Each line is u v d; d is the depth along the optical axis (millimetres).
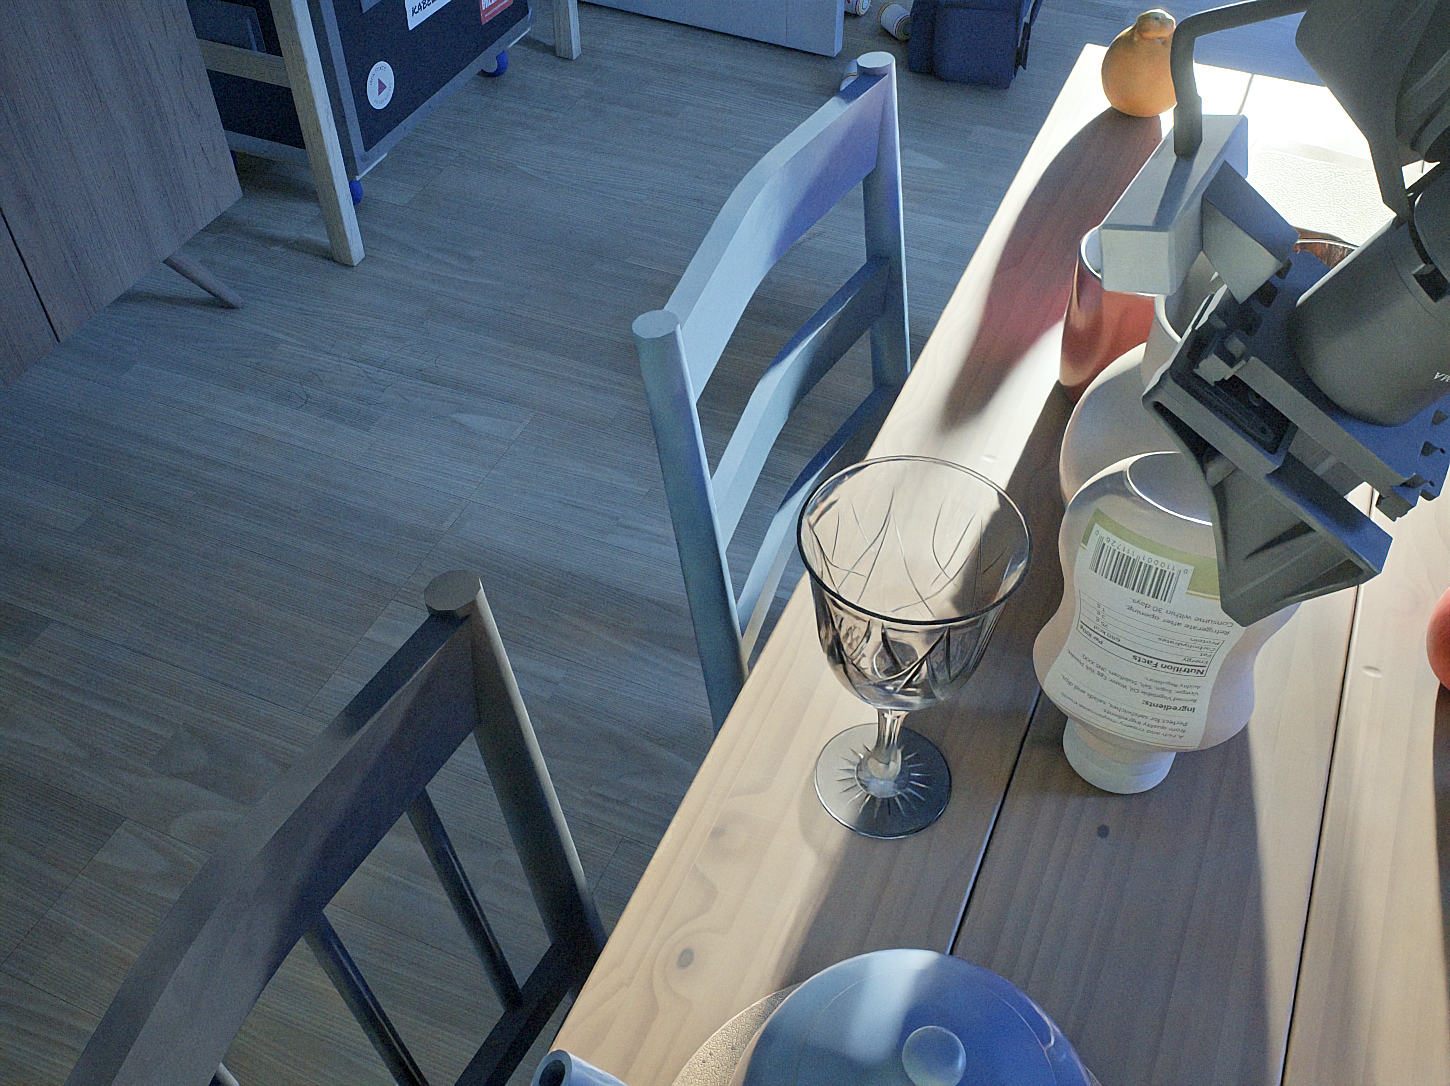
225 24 2151
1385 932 612
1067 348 842
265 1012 1375
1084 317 814
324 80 2057
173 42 1829
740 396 2031
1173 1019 585
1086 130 1094
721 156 2497
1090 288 799
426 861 1493
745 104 2627
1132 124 1100
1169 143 493
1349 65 437
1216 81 1148
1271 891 626
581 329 2144
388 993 1388
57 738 1608
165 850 1503
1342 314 458
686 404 797
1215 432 472
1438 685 708
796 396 1020
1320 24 441
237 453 1949
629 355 2099
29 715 1631
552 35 2827
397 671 606
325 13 2068
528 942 1426
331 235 2233
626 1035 581
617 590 1765
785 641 730
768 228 909
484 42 2495
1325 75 451
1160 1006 589
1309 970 600
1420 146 438
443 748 650
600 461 1934
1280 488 474
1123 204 463
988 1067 434
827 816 655
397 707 600
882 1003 452
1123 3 2917
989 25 2570
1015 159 2486
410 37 2284
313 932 604
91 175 1764
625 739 1604
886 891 627
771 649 726
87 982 1398
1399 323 442
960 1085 428
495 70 2680
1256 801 660
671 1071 570
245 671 1676
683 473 828
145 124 1824
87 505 1877
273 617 1736
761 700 703
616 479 1908
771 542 1028
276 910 569
